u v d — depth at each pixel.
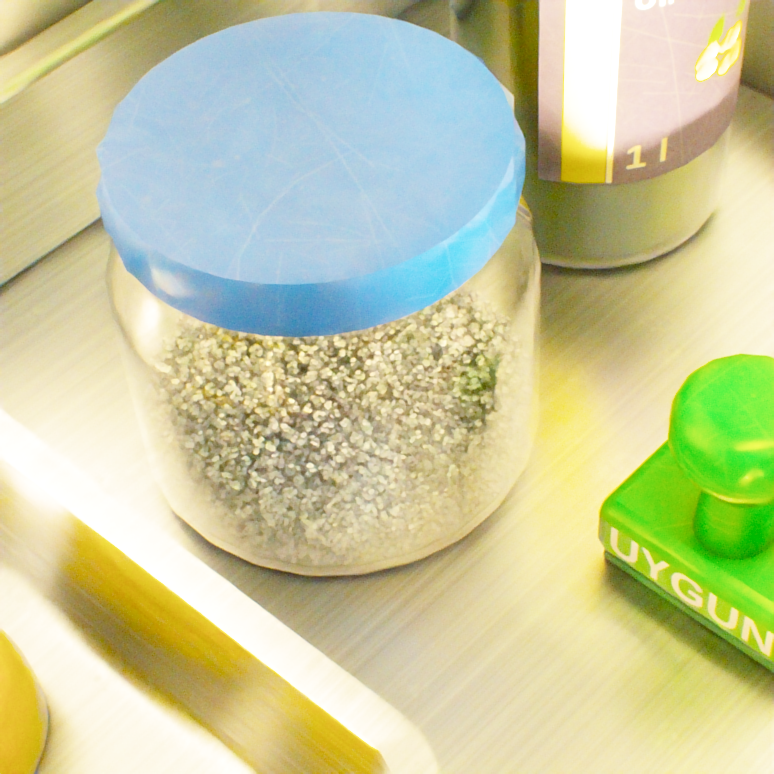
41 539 0.385
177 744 0.373
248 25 0.389
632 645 0.386
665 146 0.430
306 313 0.337
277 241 0.343
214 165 0.359
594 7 0.395
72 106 0.458
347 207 0.348
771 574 0.369
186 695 0.373
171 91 0.376
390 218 0.345
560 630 0.389
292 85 0.375
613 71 0.408
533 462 0.422
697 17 0.403
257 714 0.352
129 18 0.457
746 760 0.365
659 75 0.411
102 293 0.471
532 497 0.415
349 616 0.396
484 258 0.350
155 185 0.356
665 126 0.425
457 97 0.368
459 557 0.405
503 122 0.361
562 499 0.414
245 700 0.352
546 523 0.410
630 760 0.367
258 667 0.339
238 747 0.366
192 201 0.352
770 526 0.369
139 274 0.354
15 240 0.468
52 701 0.383
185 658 0.363
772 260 0.463
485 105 0.365
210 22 0.481
